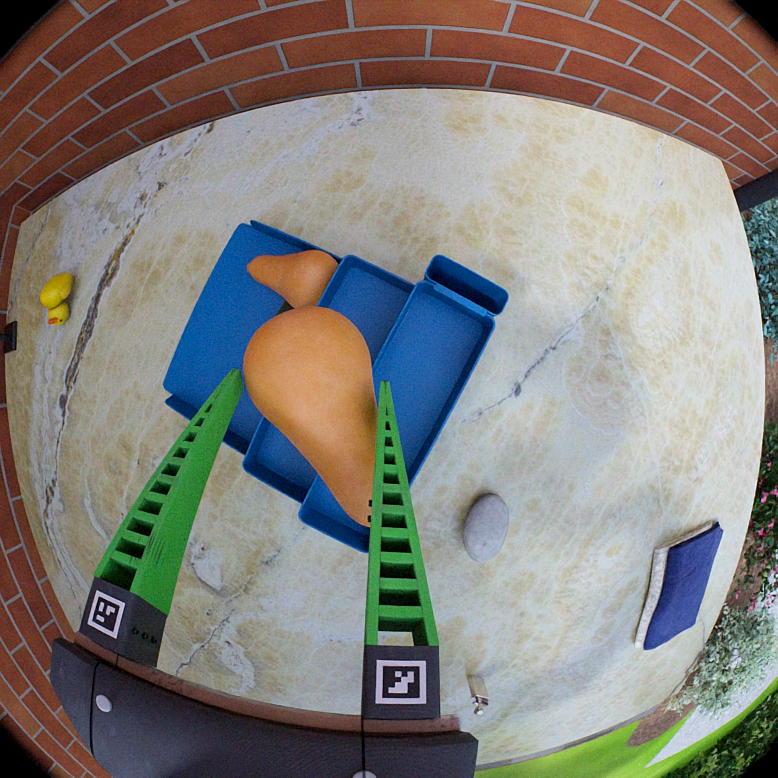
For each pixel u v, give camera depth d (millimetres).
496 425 418
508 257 406
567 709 452
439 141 397
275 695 447
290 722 63
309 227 405
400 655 78
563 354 413
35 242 400
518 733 455
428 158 399
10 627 284
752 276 402
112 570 82
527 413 417
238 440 400
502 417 417
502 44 342
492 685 443
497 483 422
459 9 273
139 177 397
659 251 403
